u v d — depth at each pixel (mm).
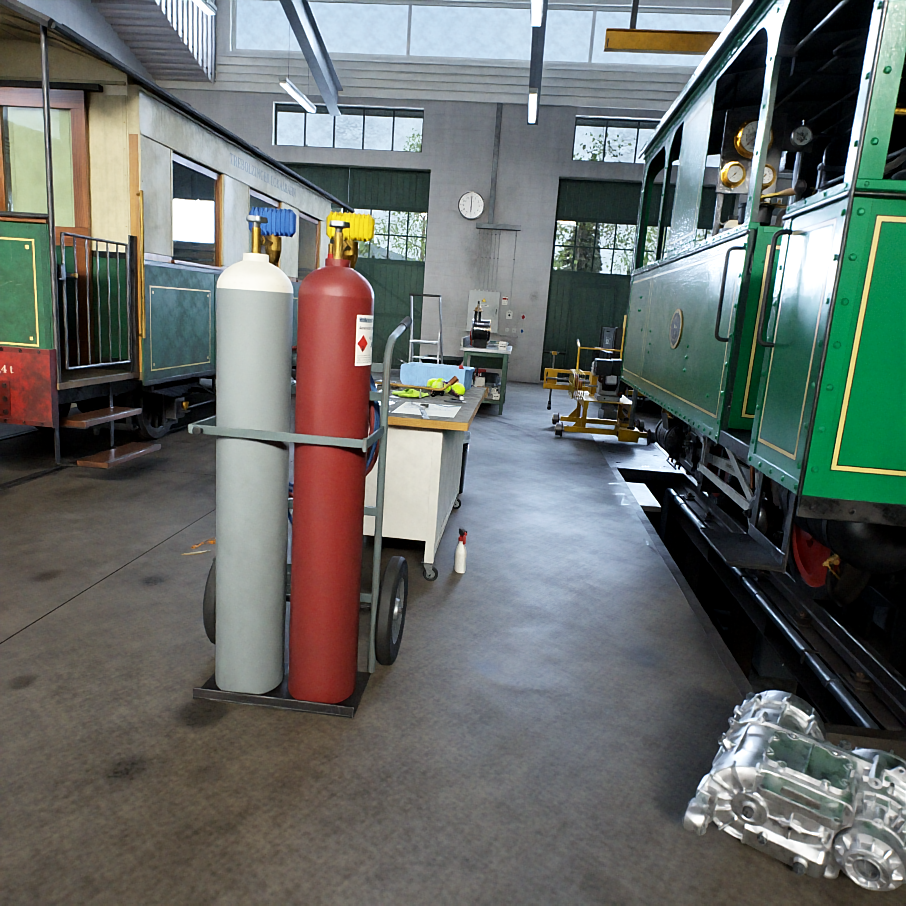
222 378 2118
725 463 4502
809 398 2153
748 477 4047
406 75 13382
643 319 5273
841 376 2092
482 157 13484
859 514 2152
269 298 2067
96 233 4898
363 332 2088
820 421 2119
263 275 2059
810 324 2205
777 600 3844
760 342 2503
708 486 4837
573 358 14318
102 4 11676
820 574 3472
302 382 2102
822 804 1652
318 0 13360
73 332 5013
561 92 13156
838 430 2122
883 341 2061
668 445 5666
